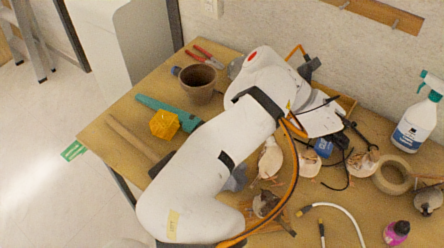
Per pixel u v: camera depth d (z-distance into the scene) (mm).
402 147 843
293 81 521
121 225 1543
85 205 1614
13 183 1699
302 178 809
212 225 364
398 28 734
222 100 994
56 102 2118
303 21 918
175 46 1377
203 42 1191
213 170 430
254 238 711
